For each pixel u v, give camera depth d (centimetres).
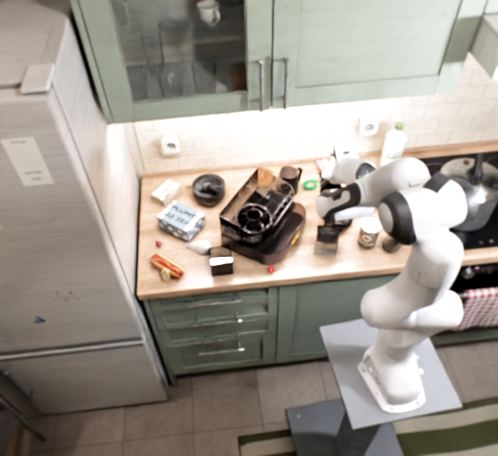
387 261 178.2
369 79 149.8
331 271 176.2
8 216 129.6
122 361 198.9
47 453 224.6
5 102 104.1
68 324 173.3
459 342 253.8
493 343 252.8
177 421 232.1
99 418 234.4
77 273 151.5
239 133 199.8
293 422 228.3
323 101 153.2
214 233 190.0
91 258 146.6
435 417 228.6
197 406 236.5
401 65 147.2
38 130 110.1
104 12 125.1
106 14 125.6
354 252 181.5
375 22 135.9
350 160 143.5
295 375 245.1
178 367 228.2
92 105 142.1
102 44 131.5
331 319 210.5
